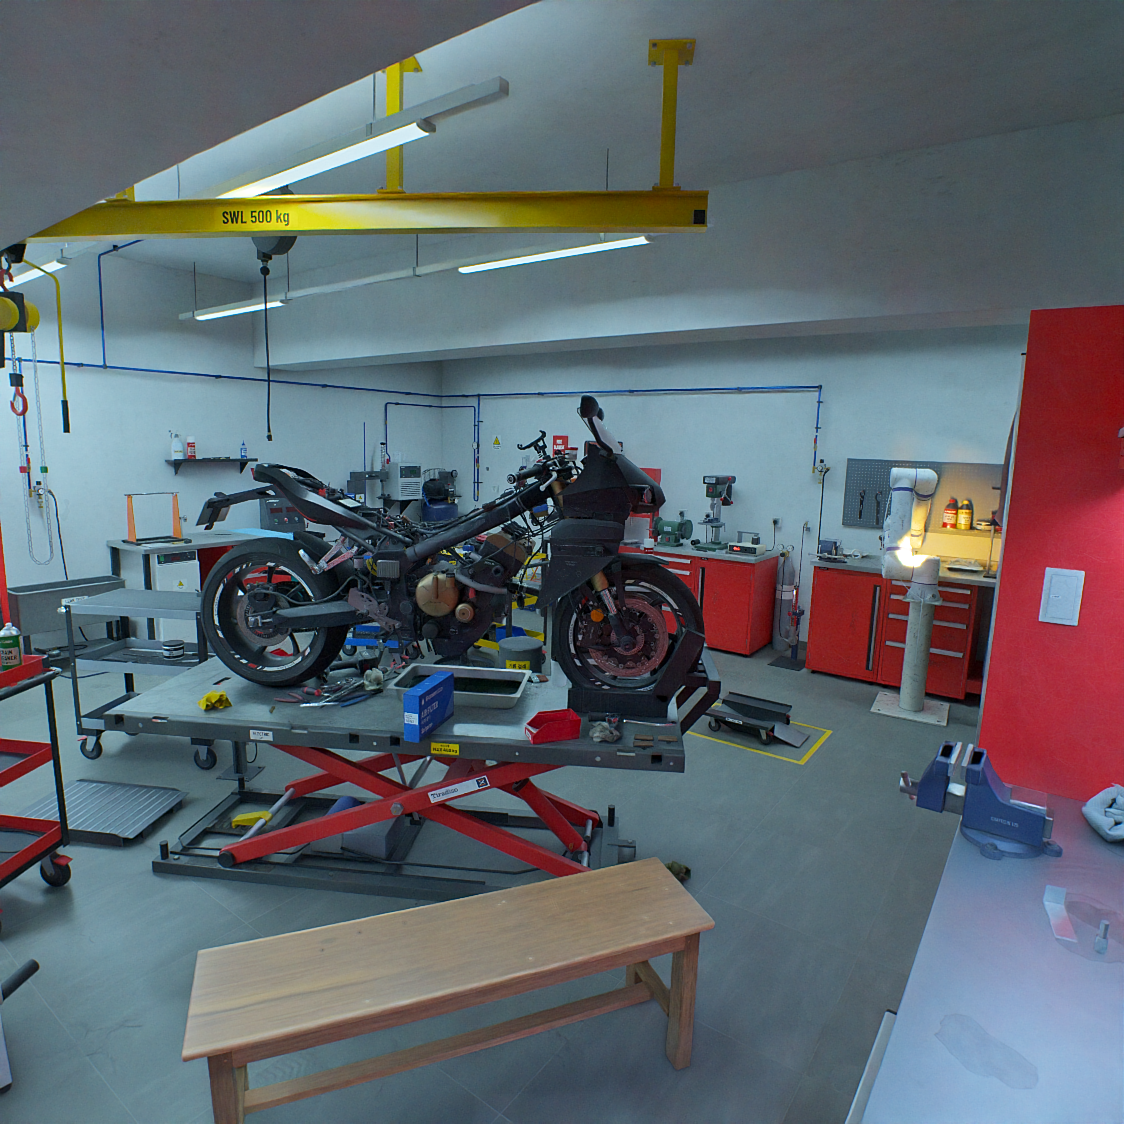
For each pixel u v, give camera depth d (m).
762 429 6.122
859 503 5.695
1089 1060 0.842
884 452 5.559
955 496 5.276
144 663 3.681
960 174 3.032
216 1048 1.424
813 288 3.462
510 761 2.443
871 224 3.271
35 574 5.177
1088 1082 0.811
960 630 4.809
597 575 2.609
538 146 3.261
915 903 2.674
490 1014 2.107
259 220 2.647
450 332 4.921
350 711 2.677
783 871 2.878
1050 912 1.128
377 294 5.318
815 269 3.445
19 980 1.151
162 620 5.312
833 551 5.100
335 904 2.598
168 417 5.841
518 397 7.665
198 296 5.919
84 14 1.035
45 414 5.112
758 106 2.802
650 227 2.493
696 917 1.891
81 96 1.299
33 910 2.476
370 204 2.599
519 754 2.435
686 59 2.457
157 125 1.430
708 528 6.528
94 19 1.049
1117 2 2.006
